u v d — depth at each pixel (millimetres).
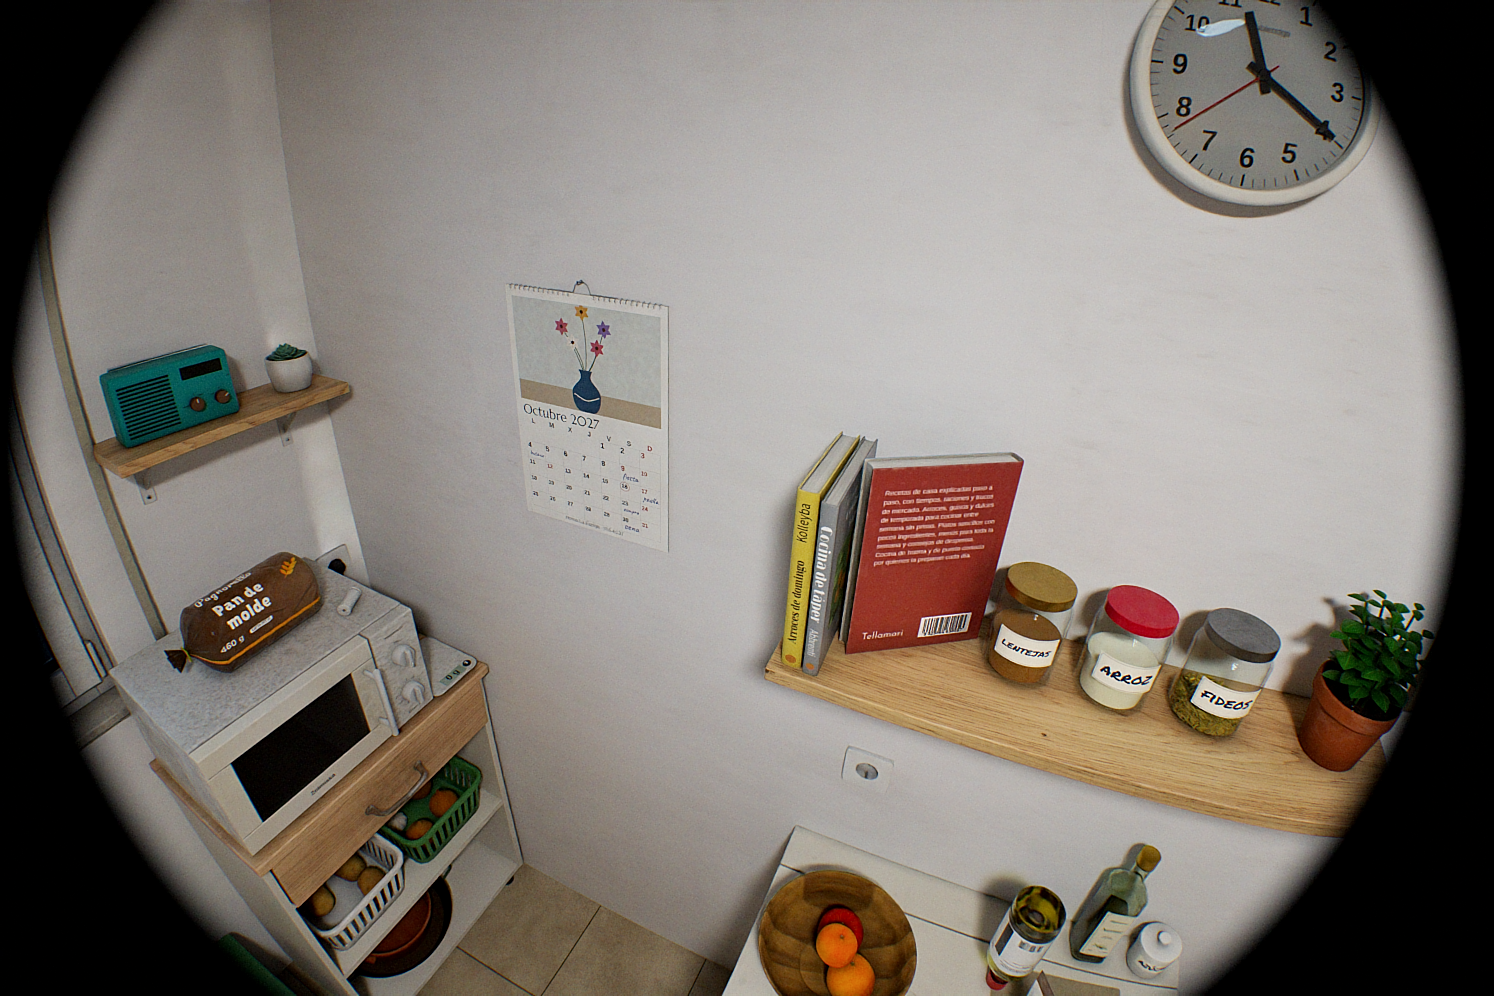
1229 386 647
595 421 1025
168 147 926
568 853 1636
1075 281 678
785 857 1132
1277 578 689
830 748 1083
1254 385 635
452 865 1681
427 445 1236
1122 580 772
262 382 1189
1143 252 639
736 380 898
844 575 795
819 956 961
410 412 1222
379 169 1034
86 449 881
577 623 1241
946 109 669
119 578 982
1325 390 605
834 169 741
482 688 1431
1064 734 679
